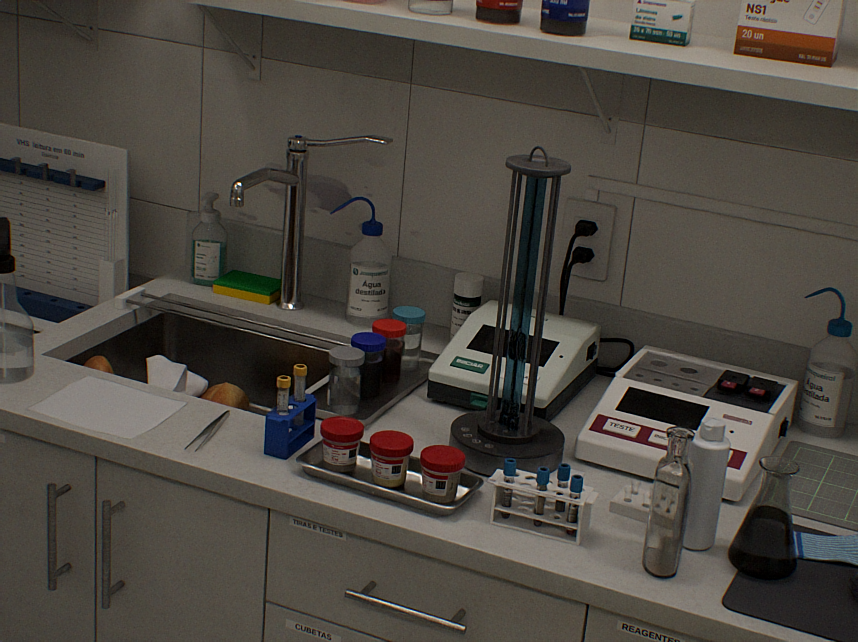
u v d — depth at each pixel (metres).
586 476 2.058
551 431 2.103
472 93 2.429
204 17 2.598
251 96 2.604
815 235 2.262
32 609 2.243
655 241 2.371
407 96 2.478
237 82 2.607
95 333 2.424
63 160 2.685
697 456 1.841
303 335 2.431
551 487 1.888
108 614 2.180
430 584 1.924
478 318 2.326
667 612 1.757
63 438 2.075
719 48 2.136
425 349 2.451
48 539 2.125
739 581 1.814
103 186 2.657
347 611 1.994
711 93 2.265
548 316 2.353
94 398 2.165
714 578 1.822
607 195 2.382
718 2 2.221
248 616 2.069
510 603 1.881
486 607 1.898
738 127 2.263
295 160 2.480
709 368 2.261
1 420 2.115
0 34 2.791
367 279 2.488
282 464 2.017
